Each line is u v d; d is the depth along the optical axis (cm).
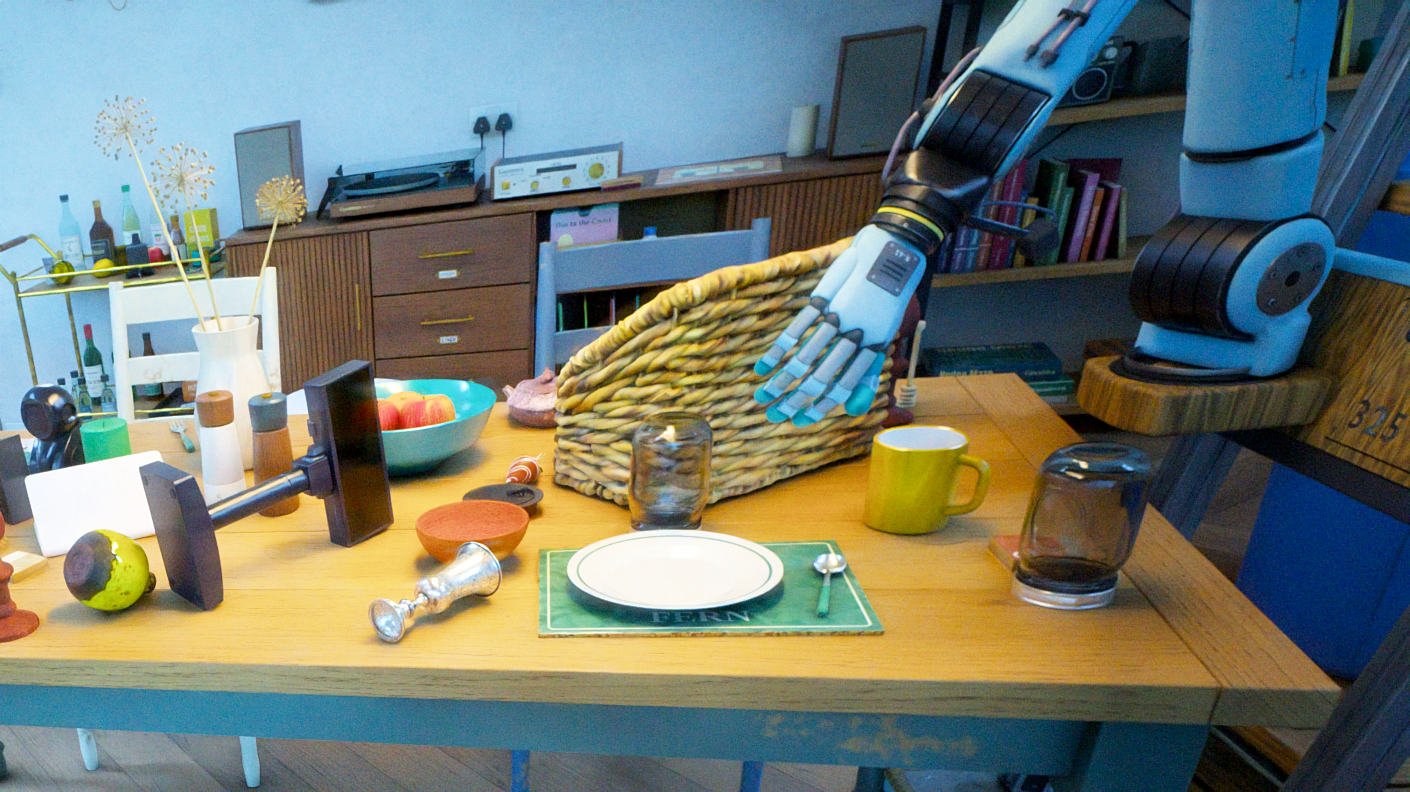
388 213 353.1
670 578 113.9
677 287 116.7
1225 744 145.8
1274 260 111.1
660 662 102.2
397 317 354.2
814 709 97.9
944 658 95.7
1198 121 110.3
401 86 362.4
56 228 423.2
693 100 339.4
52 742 258.2
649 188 316.1
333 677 112.1
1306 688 84.8
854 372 100.5
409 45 355.8
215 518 126.7
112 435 163.2
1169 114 306.7
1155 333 125.8
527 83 350.9
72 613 132.0
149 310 232.7
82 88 394.3
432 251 340.9
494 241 333.9
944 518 115.6
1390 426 108.2
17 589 141.3
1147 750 94.4
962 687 92.9
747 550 114.4
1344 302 115.2
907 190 97.6
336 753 236.0
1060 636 96.0
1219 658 89.7
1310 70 103.8
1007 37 94.9
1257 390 116.3
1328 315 116.9
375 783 224.3
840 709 97.2
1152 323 123.8
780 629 103.0
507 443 161.1
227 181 394.7
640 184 320.7
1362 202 123.0
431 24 351.0
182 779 236.3
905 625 101.4
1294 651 89.0
